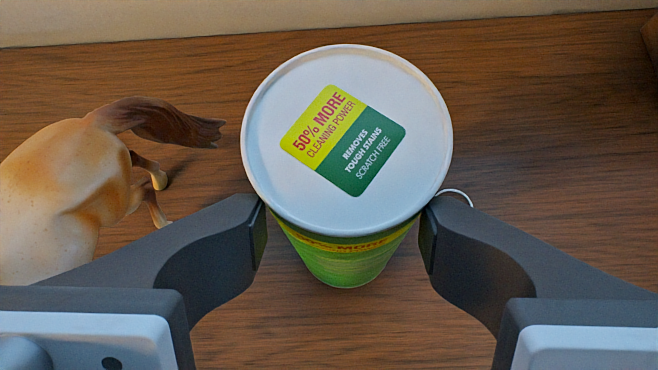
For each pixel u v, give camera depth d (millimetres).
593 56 336
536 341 53
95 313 58
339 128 127
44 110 341
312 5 361
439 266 110
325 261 170
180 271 95
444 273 109
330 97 131
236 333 275
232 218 110
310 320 276
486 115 322
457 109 325
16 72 356
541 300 61
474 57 341
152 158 322
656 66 326
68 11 356
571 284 80
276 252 292
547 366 53
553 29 347
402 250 289
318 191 121
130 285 80
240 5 358
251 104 129
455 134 318
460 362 263
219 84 343
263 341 273
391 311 276
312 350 269
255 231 115
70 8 353
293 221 116
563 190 299
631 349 52
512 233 101
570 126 316
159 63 352
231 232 105
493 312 99
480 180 304
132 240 300
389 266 286
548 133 315
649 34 332
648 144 308
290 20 378
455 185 304
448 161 120
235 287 111
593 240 286
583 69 333
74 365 57
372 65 135
